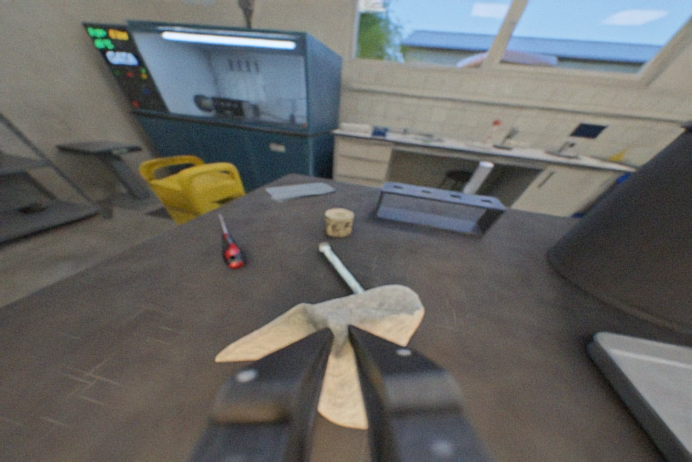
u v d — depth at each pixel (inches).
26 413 5.79
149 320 8.39
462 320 9.81
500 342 9.02
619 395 7.58
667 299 9.82
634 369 8.50
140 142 81.52
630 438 6.58
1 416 5.69
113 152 61.69
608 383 7.97
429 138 69.10
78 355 7.10
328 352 4.08
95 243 54.89
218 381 6.84
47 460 5.12
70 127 63.88
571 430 6.61
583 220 13.45
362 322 5.44
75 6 57.95
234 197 42.18
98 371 6.77
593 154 75.83
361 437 6.01
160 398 6.33
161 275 10.42
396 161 93.99
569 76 64.06
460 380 7.56
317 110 63.70
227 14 69.97
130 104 75.23
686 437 6.71
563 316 10.61
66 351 7.17
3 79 51.53
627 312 11.18
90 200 60.16
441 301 10.69
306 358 2.76
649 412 6.66
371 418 2.87
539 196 66.07
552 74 64.87
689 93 60.19
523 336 9.38
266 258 12.26
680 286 9.31
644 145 70.81
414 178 98.06
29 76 54.71
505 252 15.31
